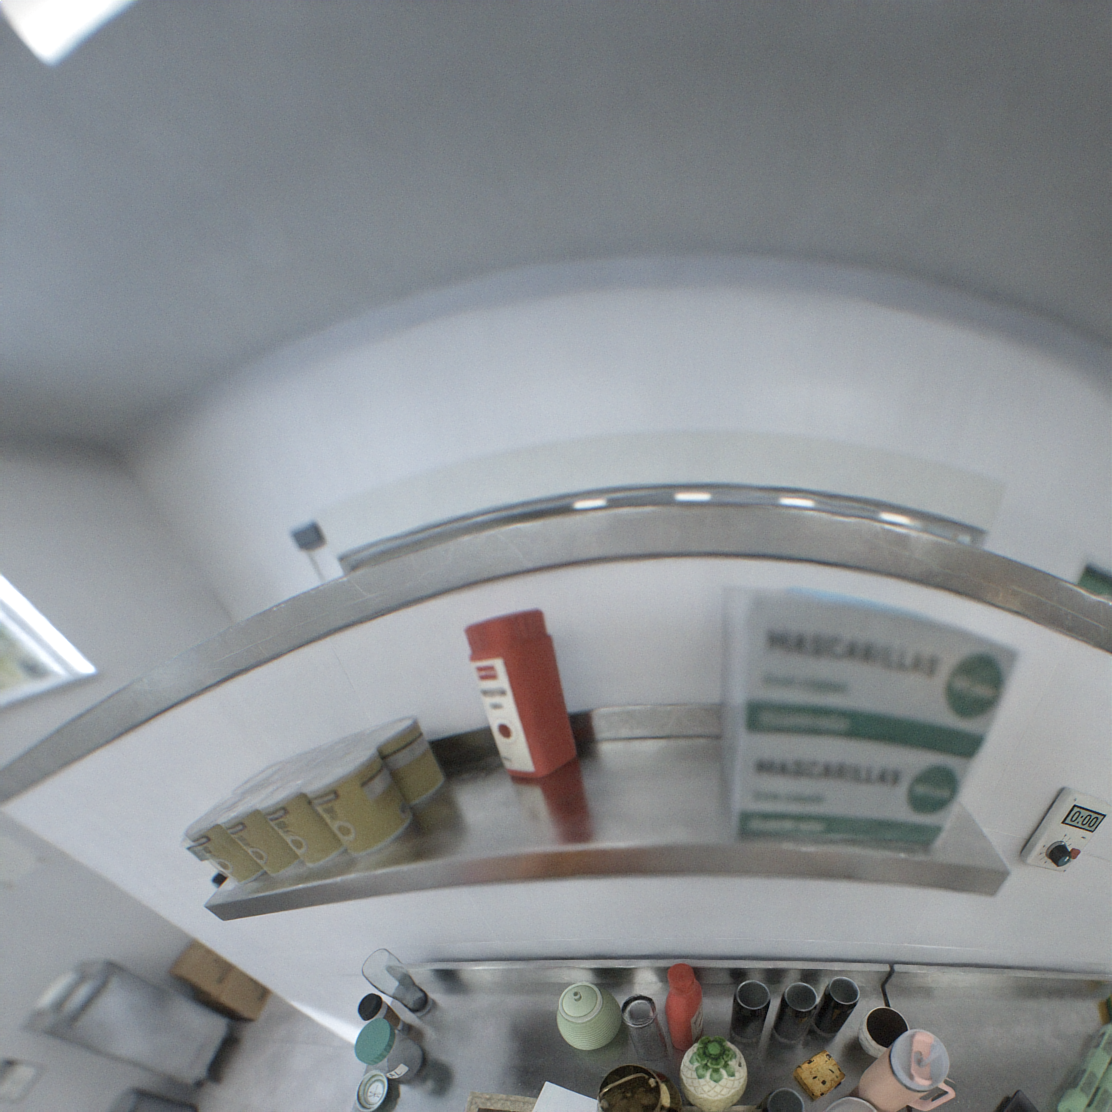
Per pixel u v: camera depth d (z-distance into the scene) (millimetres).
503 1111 639
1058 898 611
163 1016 1061
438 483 942
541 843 285
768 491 1166
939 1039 734
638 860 296
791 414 847
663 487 1153
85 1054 827
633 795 321
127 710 204
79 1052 803
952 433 817
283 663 239
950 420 776
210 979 1339
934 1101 522
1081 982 773
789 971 756
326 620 217
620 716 372
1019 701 324
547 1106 642
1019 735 362
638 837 286
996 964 823
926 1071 463
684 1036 662
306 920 645
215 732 272
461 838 296
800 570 246
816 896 661
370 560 1903
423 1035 717
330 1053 1558
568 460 972
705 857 294
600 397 777
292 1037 1591
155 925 1151
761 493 1176
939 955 801
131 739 235
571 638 301
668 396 793
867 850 285
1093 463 756
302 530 912
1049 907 636
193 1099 1307
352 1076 1502
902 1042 492
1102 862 514
